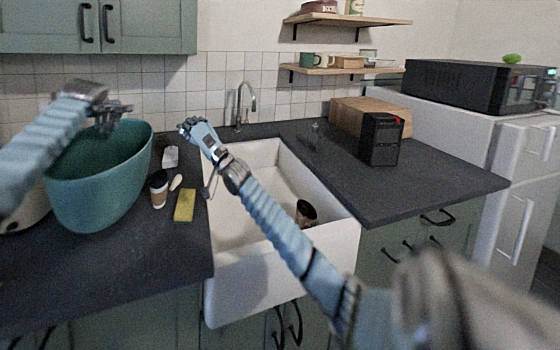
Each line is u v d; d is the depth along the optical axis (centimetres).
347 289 25.1
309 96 112.8
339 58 88.8
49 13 48.4
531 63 106.1
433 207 54.8
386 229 56.8
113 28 51.9
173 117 93.4
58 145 25.2
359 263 55.7
